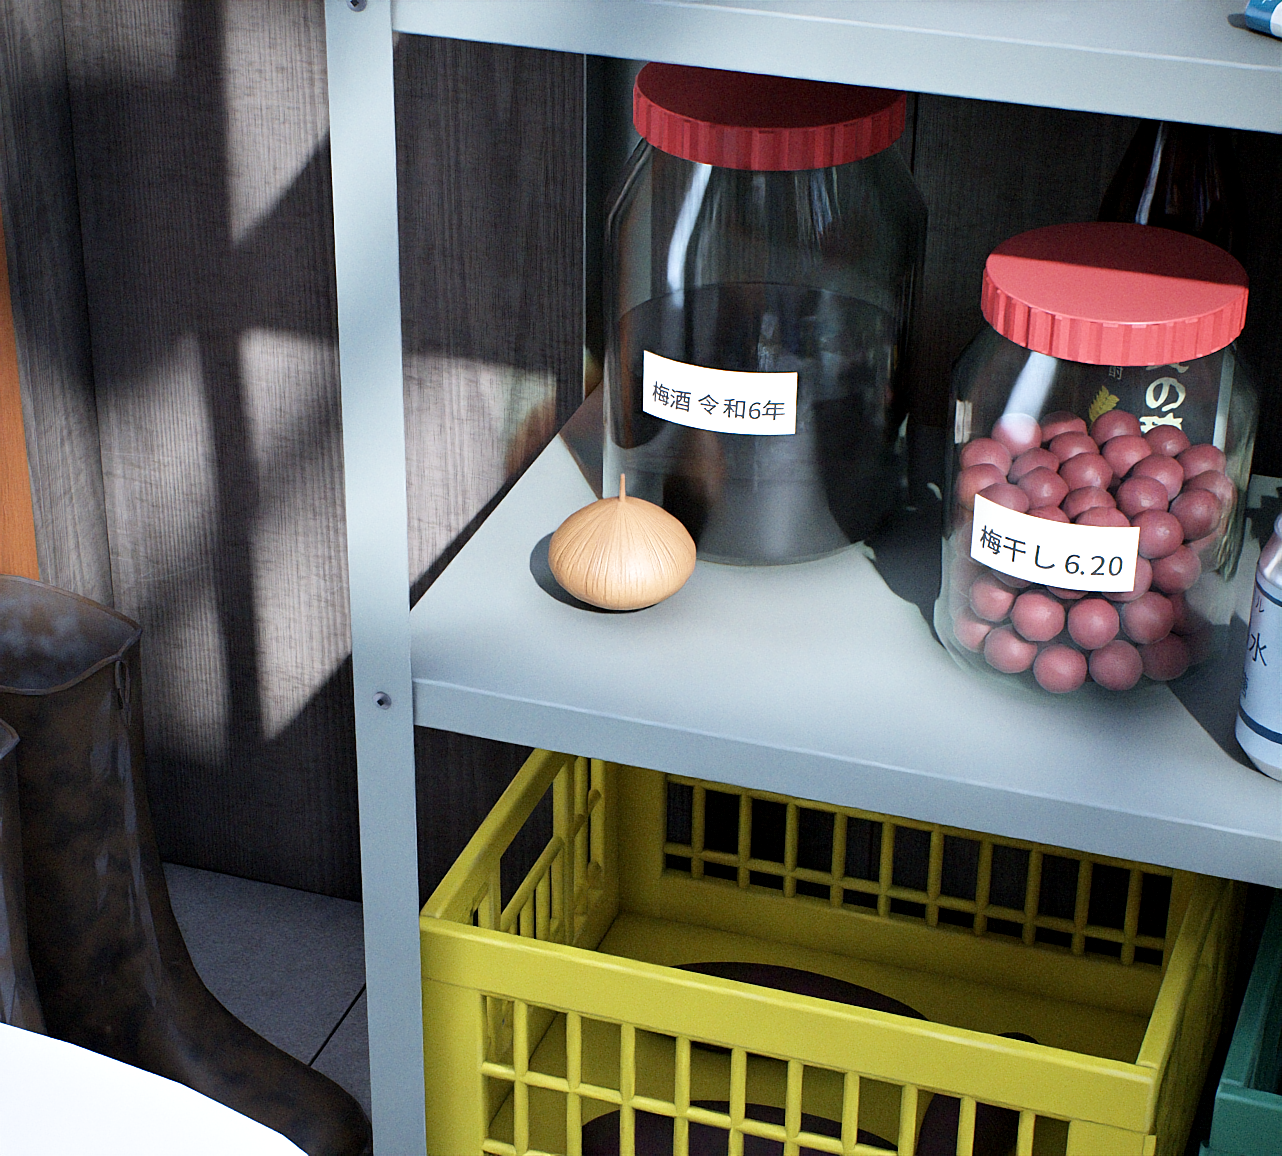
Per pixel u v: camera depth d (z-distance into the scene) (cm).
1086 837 145.3
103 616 185.0
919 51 129.1
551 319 187.4
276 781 213.1
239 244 192.6
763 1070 184.7
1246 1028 155.9
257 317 194.8
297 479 199.9
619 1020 162.7
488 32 135.7
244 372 197.3
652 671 155.1
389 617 153.0
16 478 194.2
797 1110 161.6
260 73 186.1
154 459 203.2
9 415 191.9
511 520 169.4
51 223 192.6
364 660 154.9
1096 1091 153.8
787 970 184.2
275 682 208.9
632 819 195.4
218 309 195.6
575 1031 164.2
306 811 213.5
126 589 209.4
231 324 195.8
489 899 174.0
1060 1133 179.3
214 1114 34.0
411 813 158.7
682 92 156.3
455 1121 170.4
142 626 210.6
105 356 200.5
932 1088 157.5
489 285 187.7
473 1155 171.2
